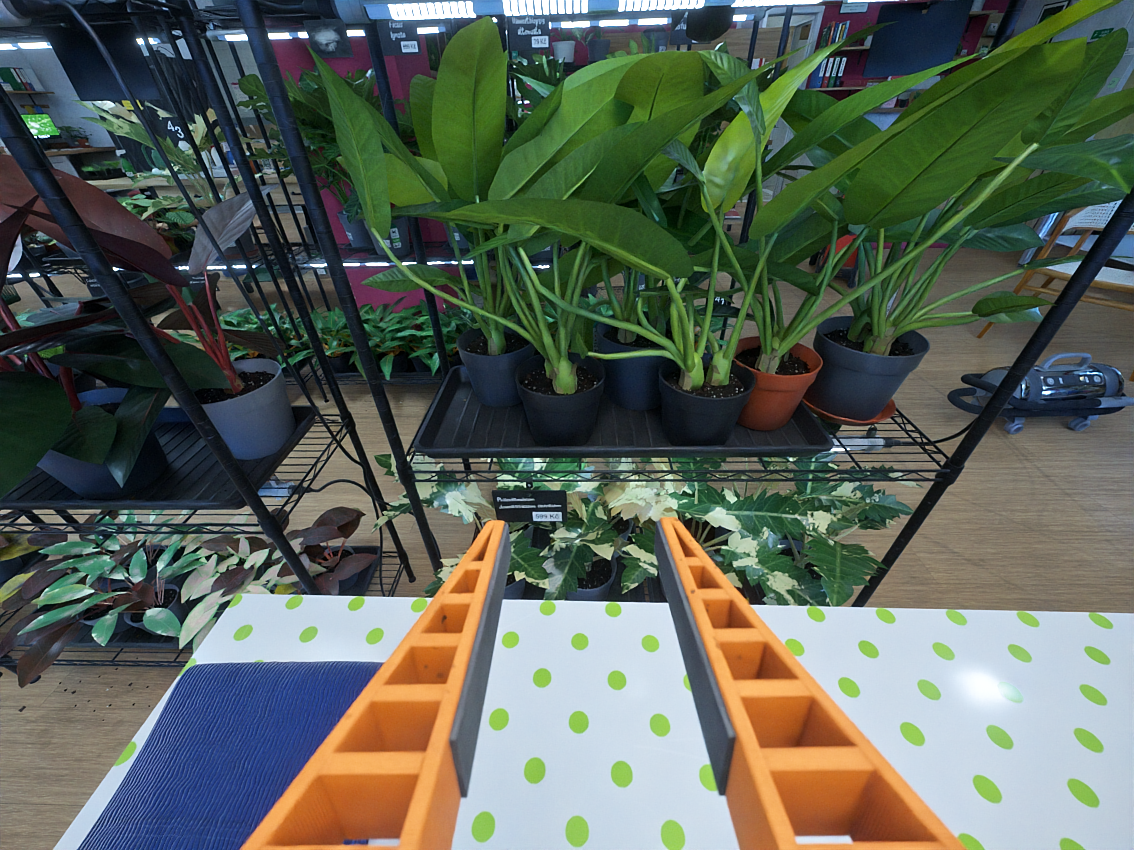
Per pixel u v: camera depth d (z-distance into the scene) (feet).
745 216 5.361
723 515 2.617
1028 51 0.978
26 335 1.734
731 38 11.435
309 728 1.031
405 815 0.182
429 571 4.490
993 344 8.243
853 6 16.605
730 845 0.884
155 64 4.609
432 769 0.171
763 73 4.720
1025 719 1.048
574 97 1.554
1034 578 4.245
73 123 19.534
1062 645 1.186
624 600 3.486
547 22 4.330
